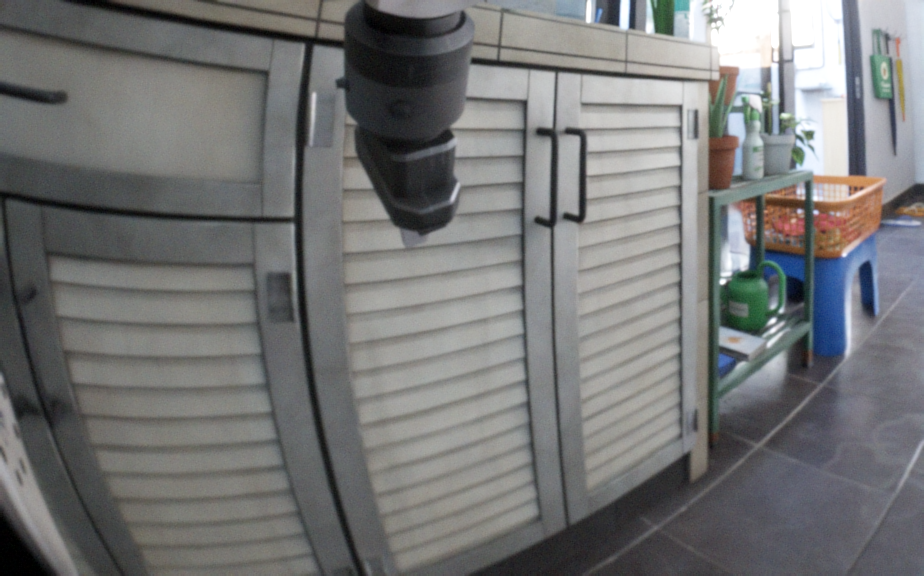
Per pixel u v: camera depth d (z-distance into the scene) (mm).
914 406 819
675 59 749
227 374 233
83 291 156
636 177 662
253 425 231
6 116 134
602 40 639
